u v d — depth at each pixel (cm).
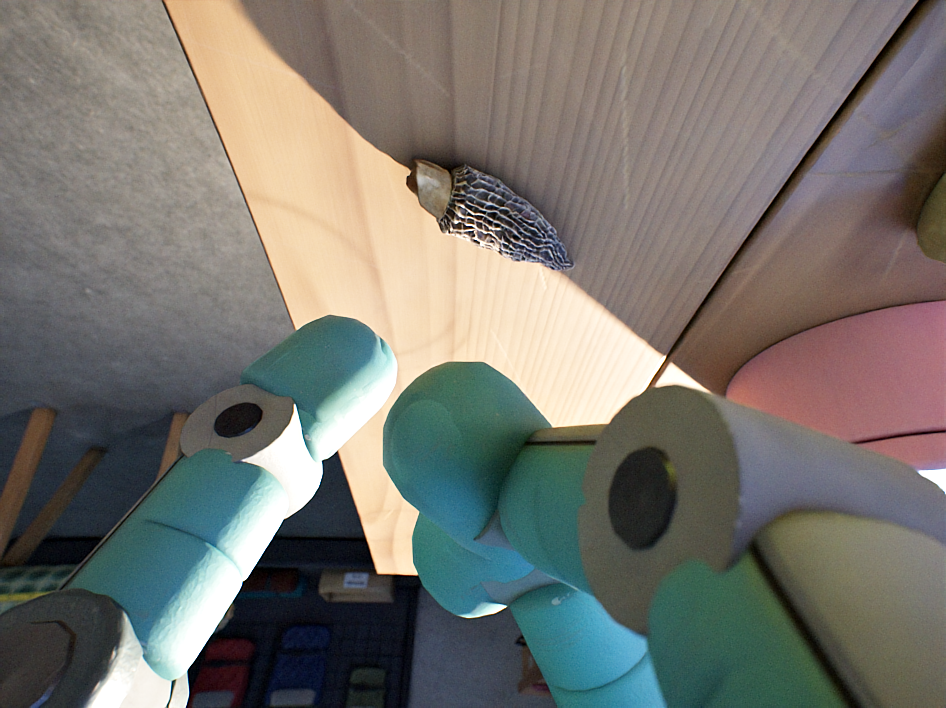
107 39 98.4
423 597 368.2
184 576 8.7
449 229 15.9
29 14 97.0
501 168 16.2
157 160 116.1
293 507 11.2
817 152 15.9
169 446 202.4
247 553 9.6
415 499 8.2
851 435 19.7
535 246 17.0
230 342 167.9
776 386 22.3
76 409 206.2
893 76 14.3
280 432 10.2
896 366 19.8
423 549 10.3
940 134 15.6
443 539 9.7
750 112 14.9
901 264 19.3
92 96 106.6
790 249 18.7
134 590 8.4
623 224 17.9
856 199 17.1
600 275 19.8
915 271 19.5
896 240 18.4
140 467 250.0
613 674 9.0
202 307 154.4
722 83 14.3
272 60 14.2
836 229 18.0
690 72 14.0
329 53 13.9
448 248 18.9
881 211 17.5
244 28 13.7
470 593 9.8
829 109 14.9
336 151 16.1
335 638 351.5
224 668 323.3
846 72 14.2
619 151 15.7
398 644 351.3
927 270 19.5
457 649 354.4
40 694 7.4
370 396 11.9
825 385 20.8
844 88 14.5
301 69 14.3
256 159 16.5
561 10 13.0
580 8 12.9
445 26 13.3
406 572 58.7
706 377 25.2
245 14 13.4
